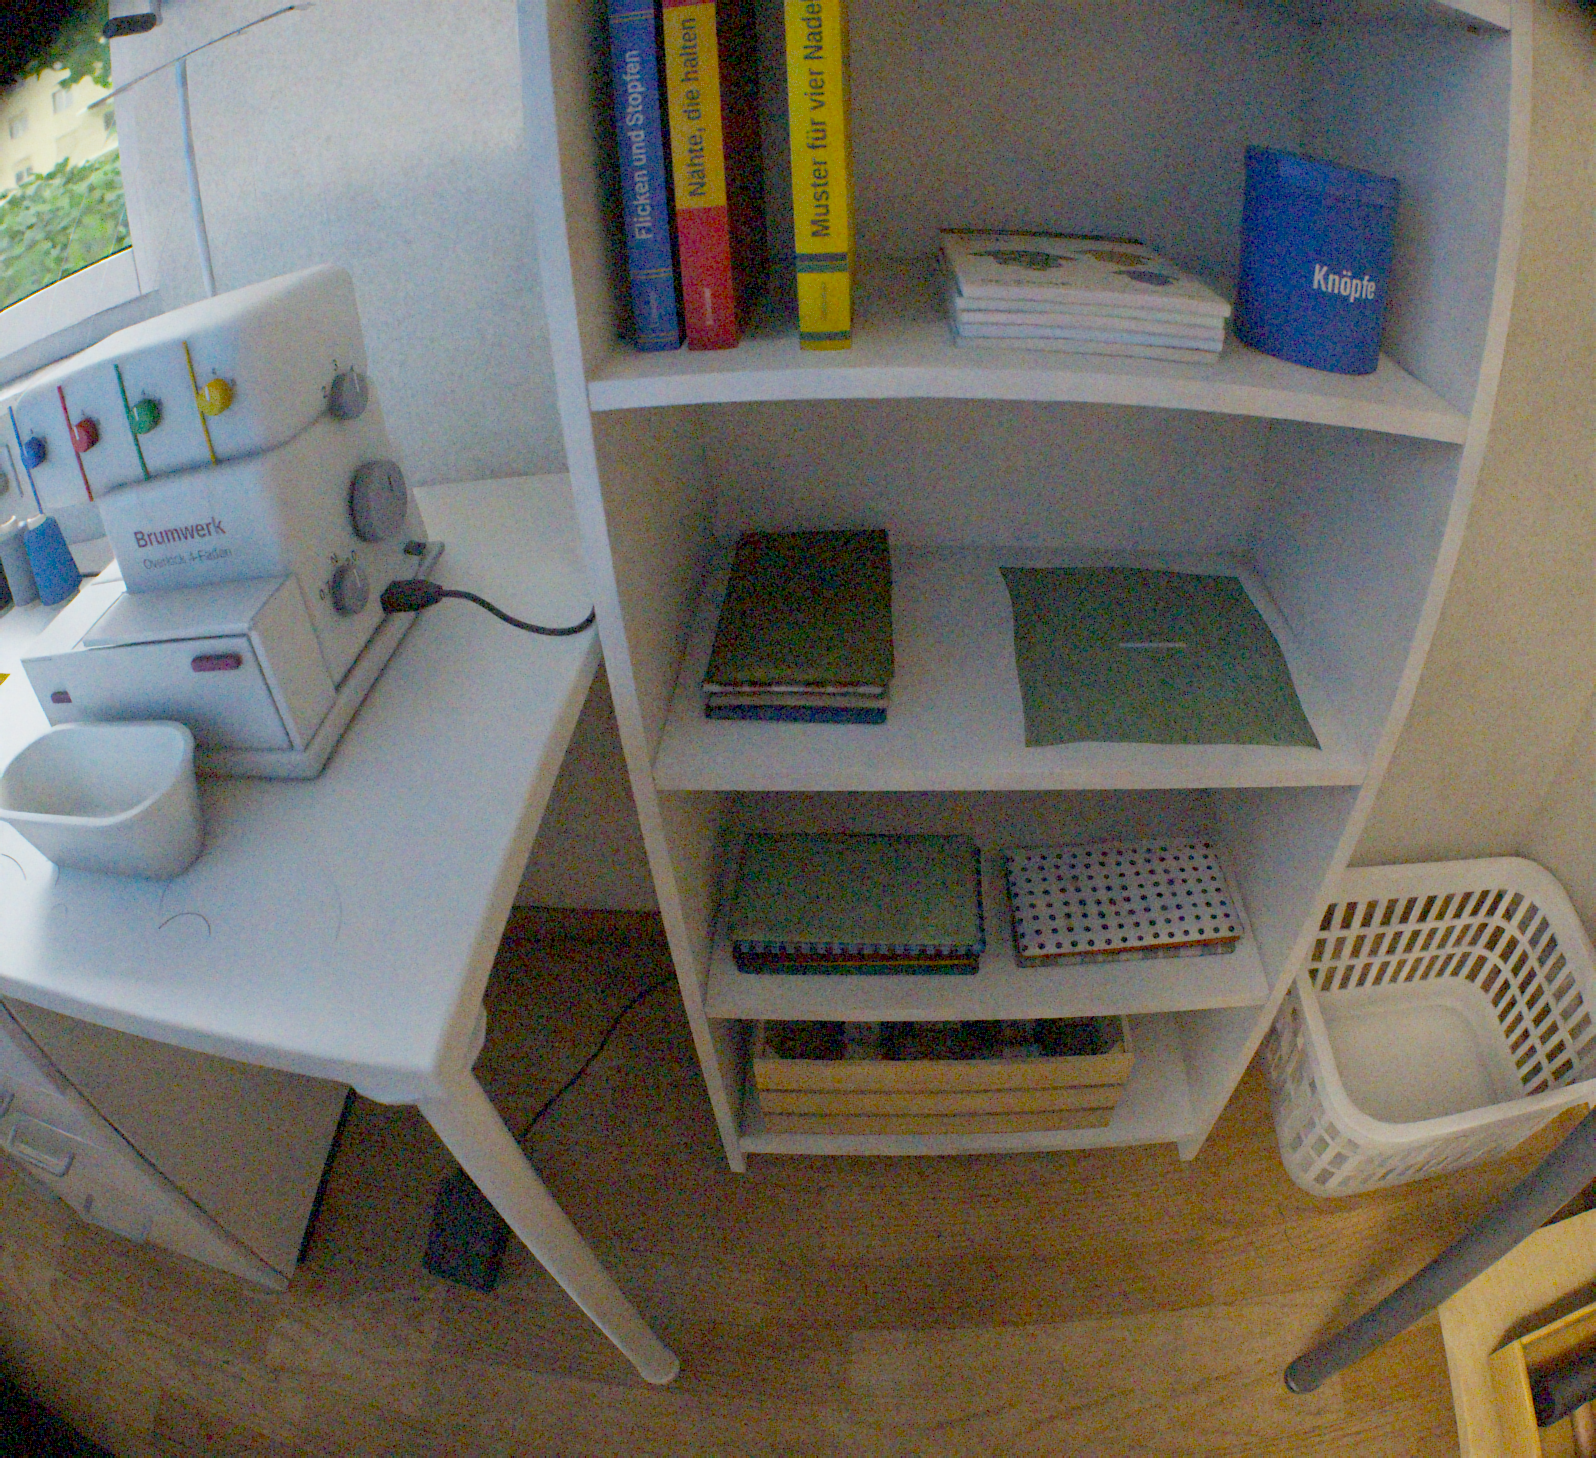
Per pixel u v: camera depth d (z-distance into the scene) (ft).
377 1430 2.592
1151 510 2.945
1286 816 2.730
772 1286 3.223
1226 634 2.638
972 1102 3.283
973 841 3.121
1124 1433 2.639
